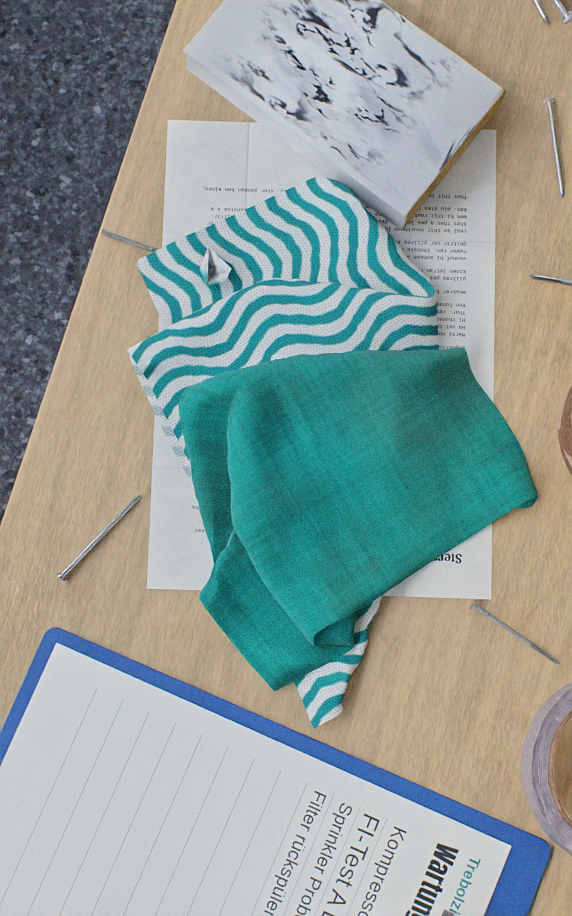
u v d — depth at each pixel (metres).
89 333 1.012
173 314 1.013
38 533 0.992
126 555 0.990
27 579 0.988
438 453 0.987
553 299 1.017
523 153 1.032
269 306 0.997
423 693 0.978
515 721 0.975
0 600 0.986
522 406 1.006
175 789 0.964
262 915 0.953
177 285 1.014
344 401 0.983
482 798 0.968
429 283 1.006
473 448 0.992
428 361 0.989
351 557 0.975
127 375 1.008
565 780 0.970
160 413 1.003
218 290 1.014
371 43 1.013
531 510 0.996
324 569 0.971
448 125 1.004
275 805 0.963
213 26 1.015
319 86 1.009
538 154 1.032
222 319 1.000
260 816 0.962
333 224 1.008
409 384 0.984
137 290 1.017
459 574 0.989
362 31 1.014
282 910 0.953
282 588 0.969
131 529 0.993
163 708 0.971
